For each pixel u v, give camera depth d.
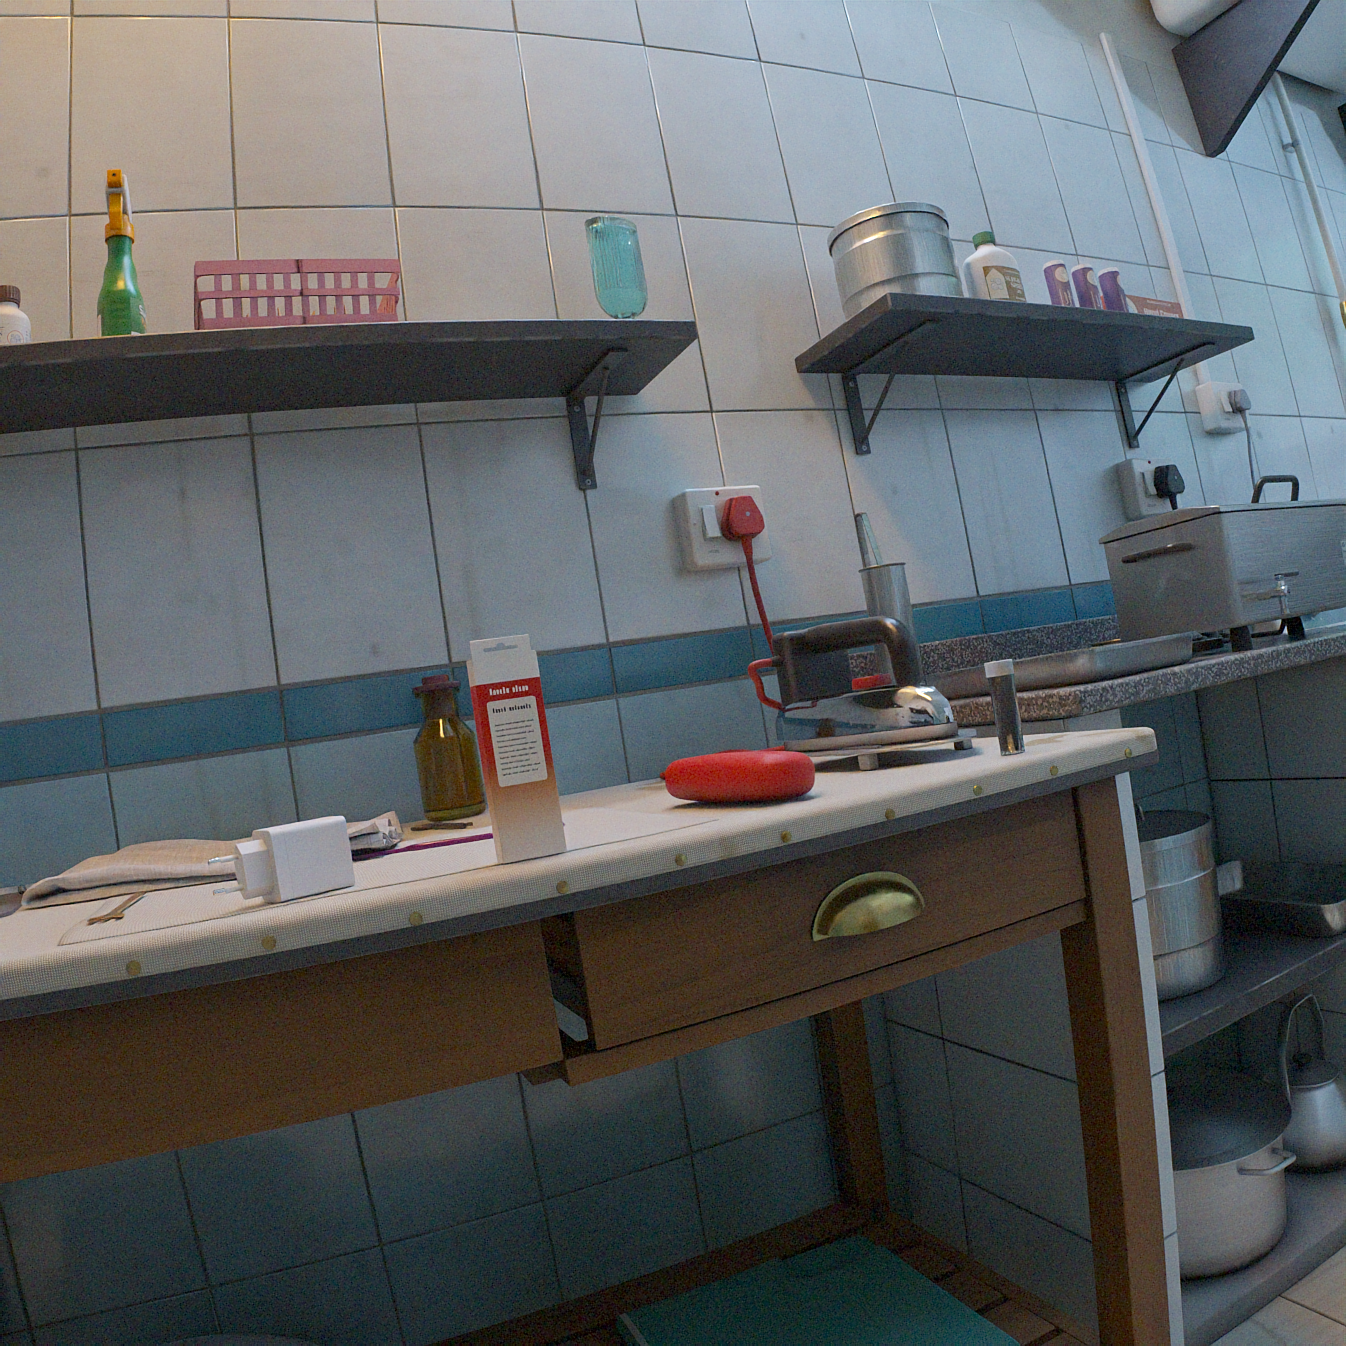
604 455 1.311
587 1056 0.662
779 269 1.454
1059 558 1.600
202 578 1.103
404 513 1.202
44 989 0.507
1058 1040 1.053
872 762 0.906
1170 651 1.065
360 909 0.581
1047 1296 1.091
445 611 1.208
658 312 1.368
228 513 1.122
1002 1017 1.139
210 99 1.158
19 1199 0.943
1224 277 1.899
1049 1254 1.085
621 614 1.295
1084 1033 0.857
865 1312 0.975
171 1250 0.996
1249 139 2.024
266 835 0.607
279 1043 0.588
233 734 1.098
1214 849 1.677
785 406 1.428
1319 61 2.015
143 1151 0.548
